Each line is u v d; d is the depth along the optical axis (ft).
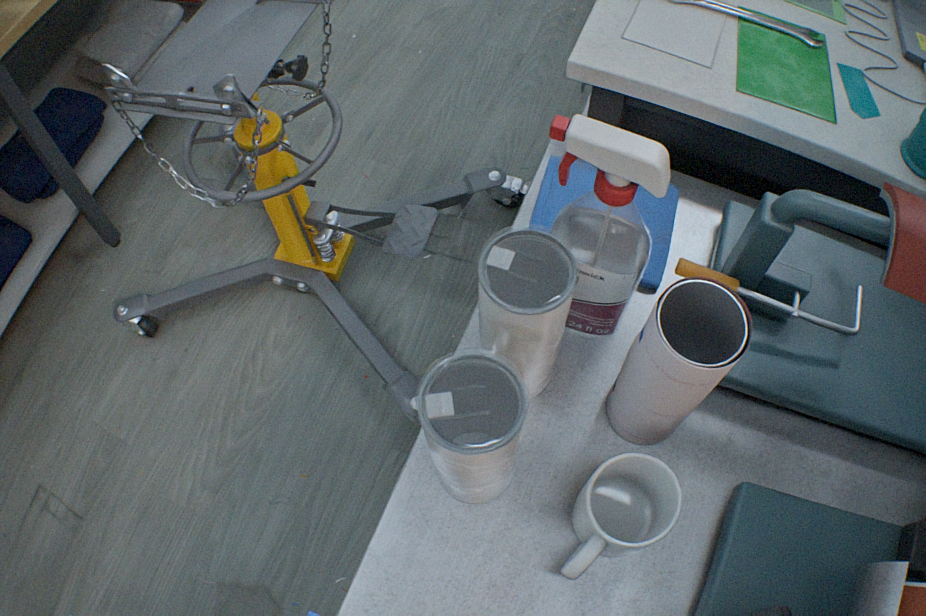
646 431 1.868
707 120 2.371
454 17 7.045
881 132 2.254
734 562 1.672
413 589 1.785
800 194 1.675
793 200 1.684
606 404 2.064
